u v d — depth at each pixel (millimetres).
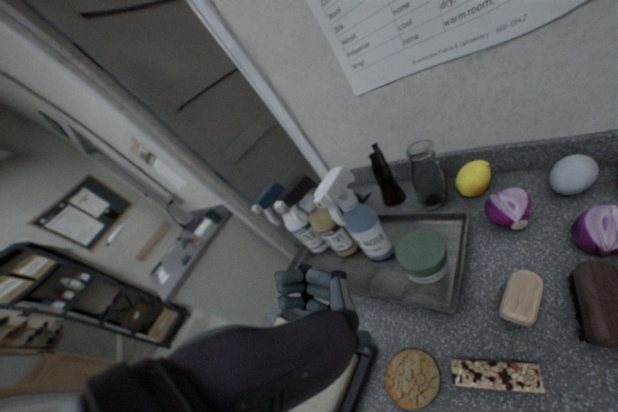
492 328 258
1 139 1464
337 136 519
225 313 1376
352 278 431
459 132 382
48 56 642
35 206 1591
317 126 515
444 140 411
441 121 380
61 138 1665
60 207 1705
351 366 302
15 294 1421
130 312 2205
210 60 1056
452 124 375
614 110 240
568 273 239
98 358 2563
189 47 957
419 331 307
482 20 226
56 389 1820
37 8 613
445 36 259
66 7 642
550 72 239
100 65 720
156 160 1140
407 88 354
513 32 223
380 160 389
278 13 312
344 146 539
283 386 88
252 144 1325
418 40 279
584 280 196
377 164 388
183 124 990
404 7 248
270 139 1445
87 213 1874
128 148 1164
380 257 406
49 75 770
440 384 252
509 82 273
